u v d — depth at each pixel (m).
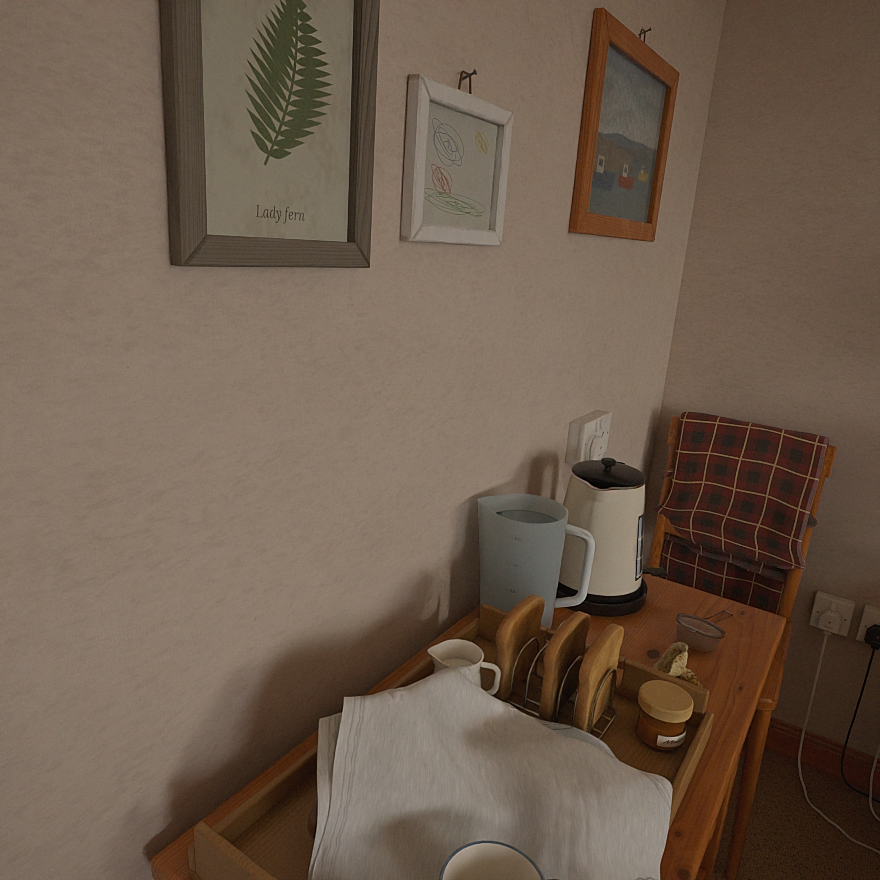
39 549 0.503
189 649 0.644
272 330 0.647
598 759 0.668
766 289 1.663
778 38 1.548
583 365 1.326
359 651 0.885
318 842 0.582
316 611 0.793
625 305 1.455
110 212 0.495
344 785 0.597
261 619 0.718
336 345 0.726
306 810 0.680
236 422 0.634
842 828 1.626
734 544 1.688
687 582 1.880
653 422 1.836
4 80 0.423
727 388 1.759
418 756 0.624
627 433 1.660
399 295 0.798
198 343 0.581
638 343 1.584
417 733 0.636
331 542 0.789
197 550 0.627
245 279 0.608
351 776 0.603
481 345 0.981
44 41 0.436
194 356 0.580
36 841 0.552
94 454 0.524
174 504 0.595
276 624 0.740
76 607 0.538
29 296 0.461
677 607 1.141
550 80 0.986
